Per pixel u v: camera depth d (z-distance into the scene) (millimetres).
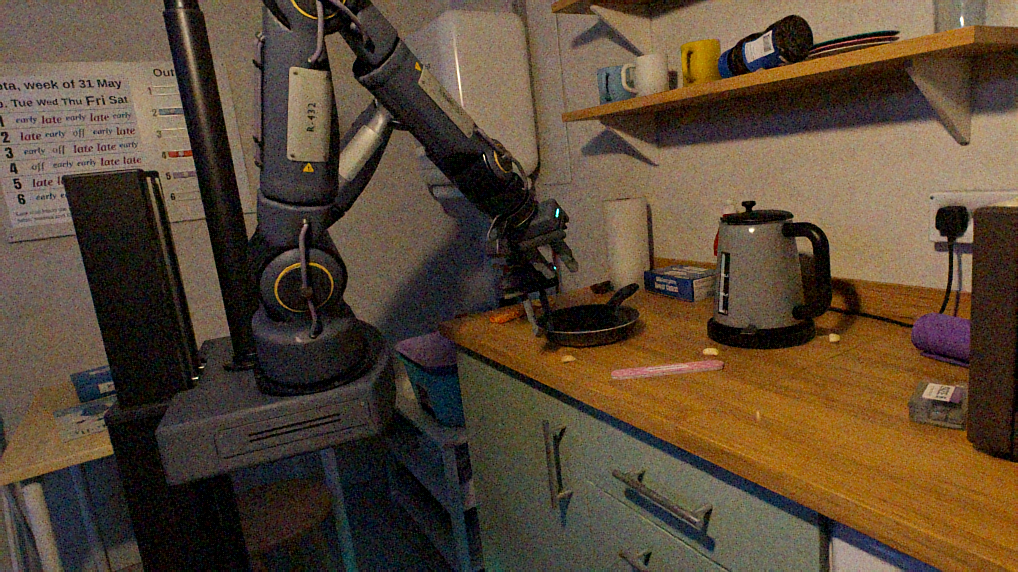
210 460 751
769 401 813
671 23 1442
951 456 635
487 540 1506
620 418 876
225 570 921
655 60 1322
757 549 737
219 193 896
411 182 2357
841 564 641
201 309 2025
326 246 744
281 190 696
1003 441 602
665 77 1339
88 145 1805
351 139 1127
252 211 2058
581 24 1721
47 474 1854
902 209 1077
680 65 1443
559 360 1068
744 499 740
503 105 1861
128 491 858
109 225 818
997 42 785
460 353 1423
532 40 1940
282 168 688
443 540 1980
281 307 740
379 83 703
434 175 2009
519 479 1278
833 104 1146
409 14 2283
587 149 1806
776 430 731
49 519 1311
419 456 2129
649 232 1646
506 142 1880
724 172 1393
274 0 608
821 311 973
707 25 1356
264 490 1638
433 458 2028
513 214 866
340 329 790
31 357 1803
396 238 2350
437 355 2098
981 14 925
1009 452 601
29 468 1249
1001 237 570
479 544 1906
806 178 1222
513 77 1868
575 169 1876
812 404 790
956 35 768
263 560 1440
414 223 2382
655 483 884
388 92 715
